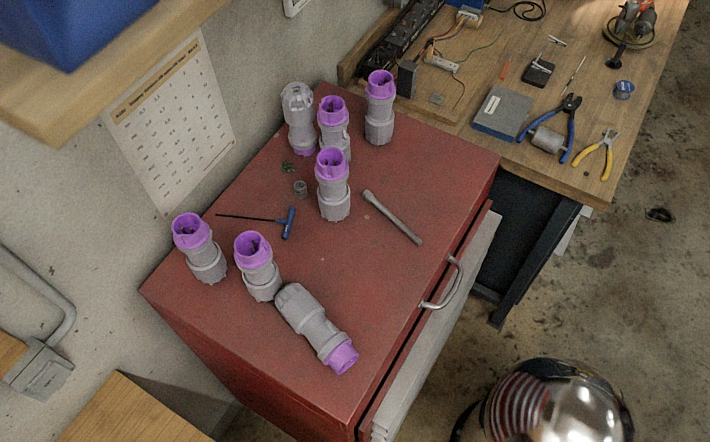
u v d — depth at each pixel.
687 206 2.135
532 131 1.155
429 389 1.766
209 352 1.009
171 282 0.896
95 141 0.689
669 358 1.799
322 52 1.133
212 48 0.812
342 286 0.884
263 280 0.803
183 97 0.804
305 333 0.801
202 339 0.914
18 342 0.706
